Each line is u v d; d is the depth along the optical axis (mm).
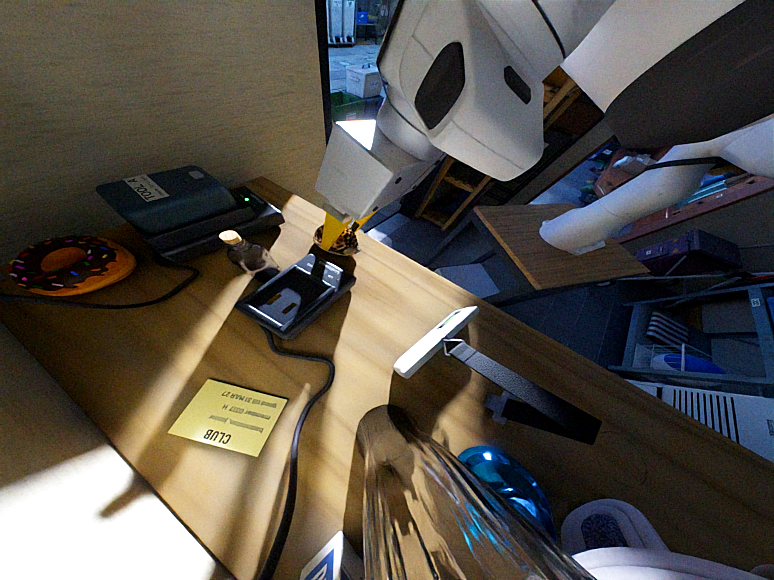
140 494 149
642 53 93
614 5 90
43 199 237
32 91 184
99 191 190
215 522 150
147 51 210
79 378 183
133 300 223
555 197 2016
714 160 339
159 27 204
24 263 195
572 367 249
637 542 119
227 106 288
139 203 187
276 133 364
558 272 522
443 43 73
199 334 214
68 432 155
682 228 1220
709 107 89
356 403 200
